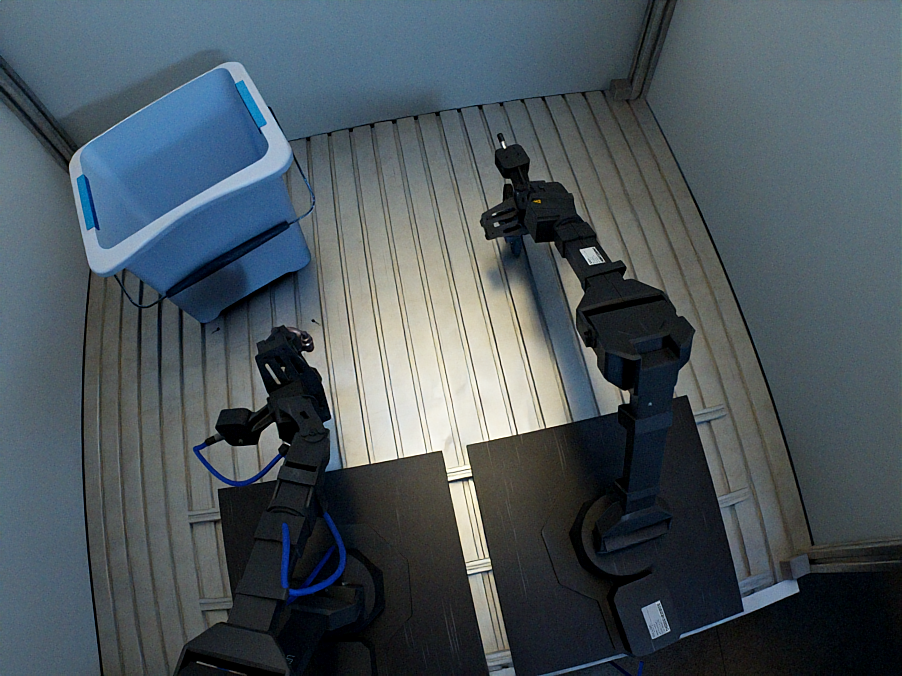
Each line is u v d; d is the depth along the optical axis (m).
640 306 0.584
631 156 1.146
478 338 0.986
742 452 0.909
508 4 0.942
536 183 0.804
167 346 0.987
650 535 0.701
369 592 0.733
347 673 0.713
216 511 0.857
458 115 1.190
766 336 0.928
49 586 0.709
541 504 0.855
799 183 0.744
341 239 1.077
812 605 1.463
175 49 0.854
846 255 0.673
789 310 0.843
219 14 0.818
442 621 0.790
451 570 0.820
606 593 0.793
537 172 1.116
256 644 0.416
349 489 0.867
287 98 1.046
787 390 0.884
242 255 0.854
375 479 0.873
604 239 1.057
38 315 0.846
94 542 0.847
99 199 0.763
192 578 0.832
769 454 0.899
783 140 0.755
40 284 0.863
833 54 0.588
